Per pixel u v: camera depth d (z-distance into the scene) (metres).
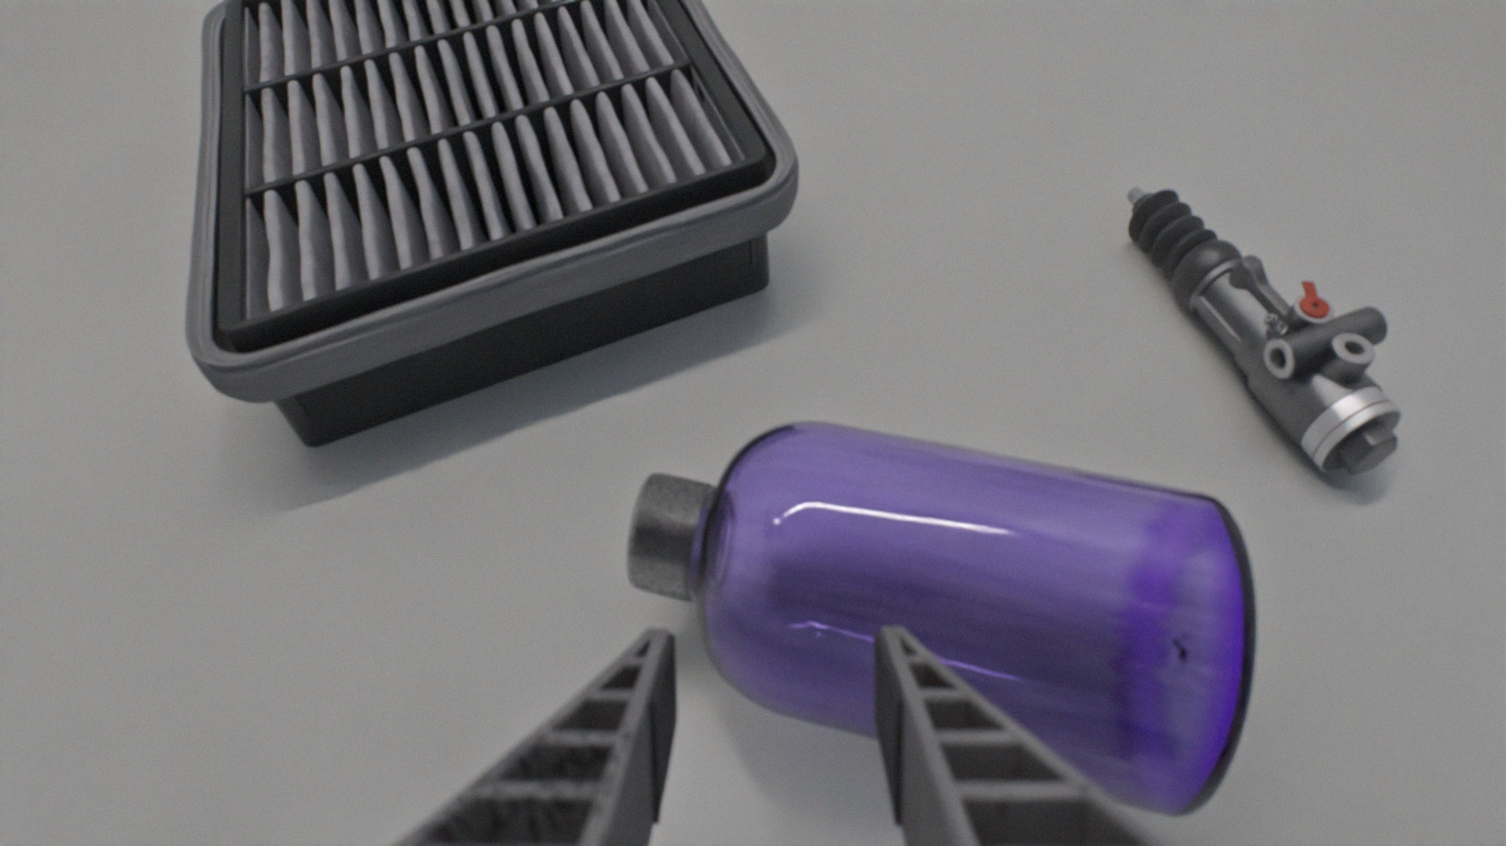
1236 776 0.198
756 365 0.277
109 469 0.268
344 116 0.318
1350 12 0.372
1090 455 0.250
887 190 0.322
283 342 0.236
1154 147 0.328
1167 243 0.278
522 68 0.311
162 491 0.262
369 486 0.258
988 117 0.344
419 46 0.311
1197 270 0.265
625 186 0.275
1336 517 0.234
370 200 0.264
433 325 0.238
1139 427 0.254
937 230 0.308
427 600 0.235
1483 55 0.349
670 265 0.258
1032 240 0.302
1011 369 0.270
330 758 0.212
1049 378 0.267
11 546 0.253
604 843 0.088
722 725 0.211
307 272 0.244
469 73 0.325
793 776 0.203
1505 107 0.329
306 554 0.246
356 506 0.254
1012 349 0.274
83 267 0.323
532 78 0.296
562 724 0.113
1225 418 0.255
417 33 0.316
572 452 0.261
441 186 0.289
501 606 0.233
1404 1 0.374
